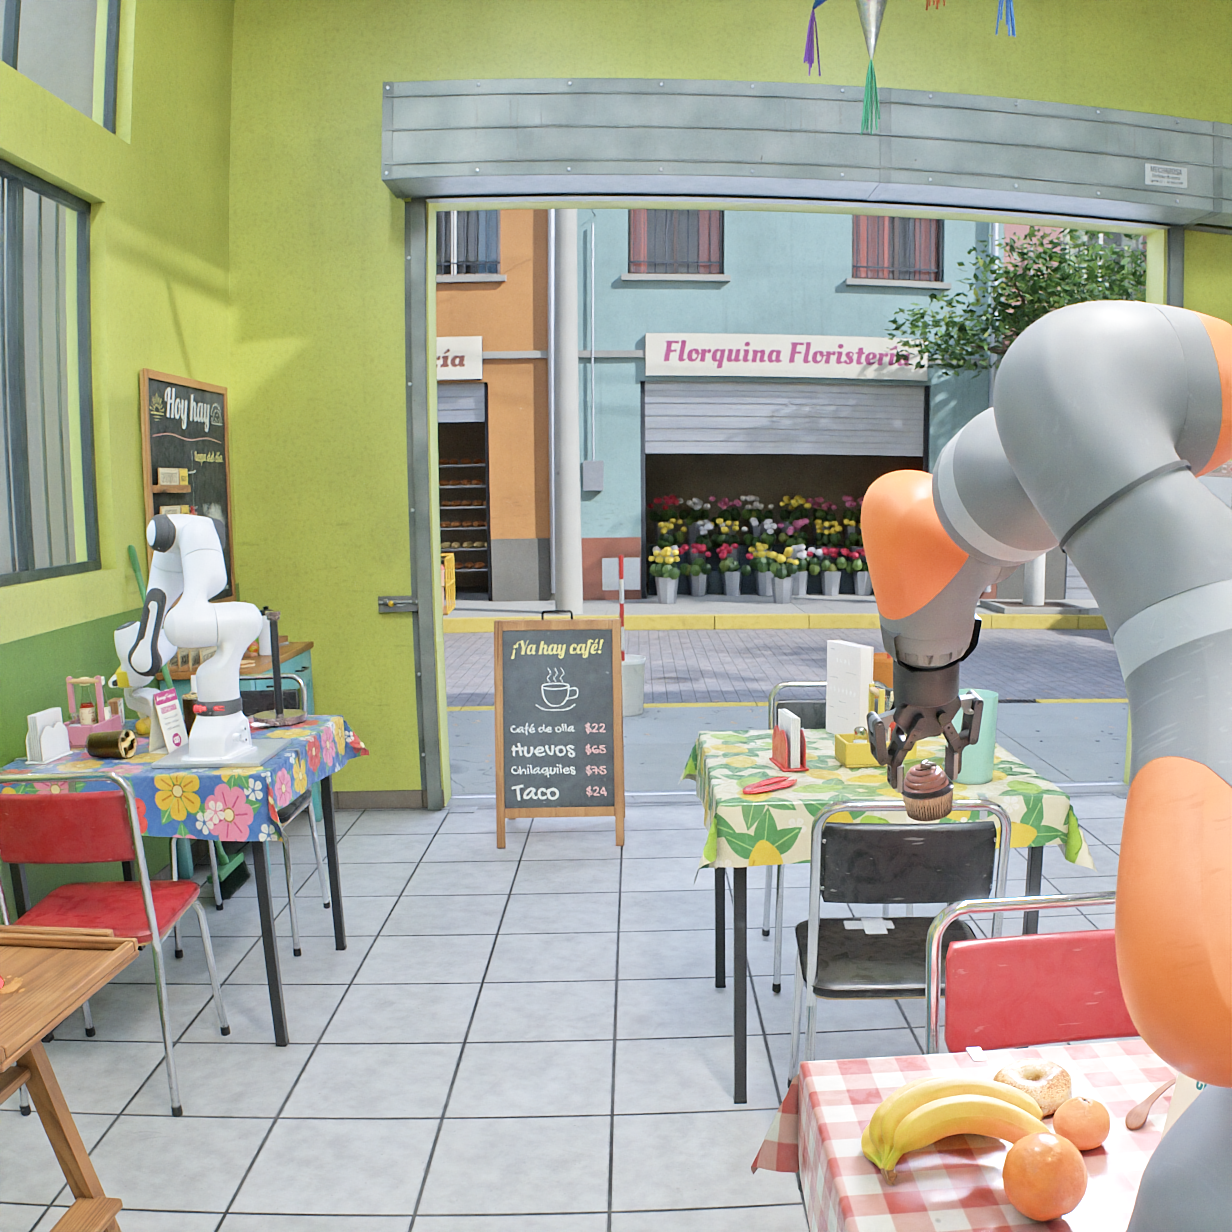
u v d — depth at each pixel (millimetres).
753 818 2571
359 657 5188
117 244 3612
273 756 2981
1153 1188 785
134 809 2463
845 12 4781
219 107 4456
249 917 3920
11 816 2431
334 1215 2260
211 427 4583
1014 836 2640
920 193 4753
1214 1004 663
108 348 3611
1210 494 775
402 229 4802
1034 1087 1255
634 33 4715
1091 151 4636
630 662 7483
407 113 4336
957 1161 1172
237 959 3552
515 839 4891
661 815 5277
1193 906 680
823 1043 3086
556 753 4786
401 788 5338
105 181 3468
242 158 4650
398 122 4340
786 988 3437
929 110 4543
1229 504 5452
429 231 4842
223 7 4362
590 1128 2645
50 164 3077
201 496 4498
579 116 4413
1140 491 764
